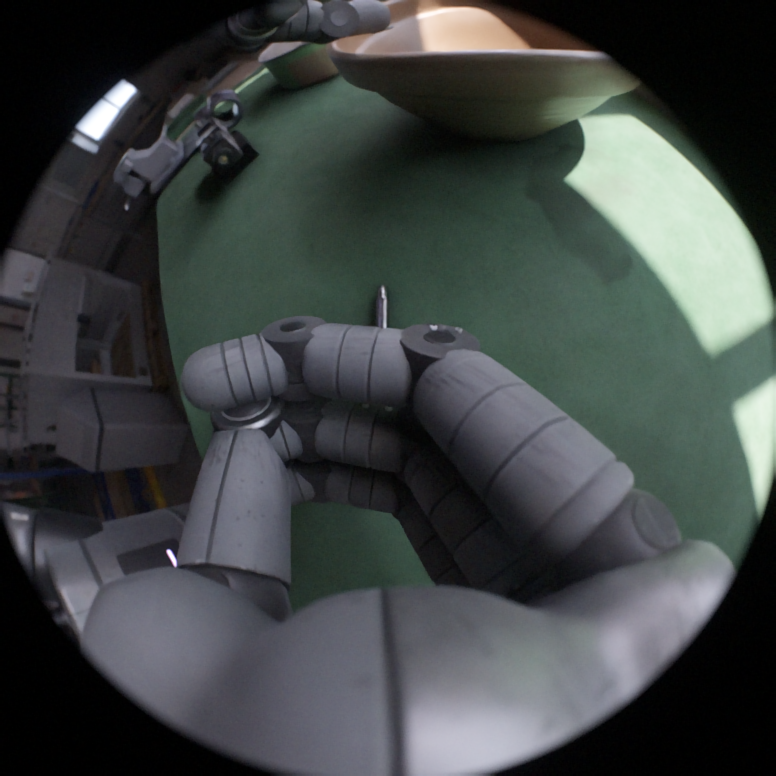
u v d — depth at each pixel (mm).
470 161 201
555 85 79
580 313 167
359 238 232
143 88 1063
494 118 134
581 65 59
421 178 217
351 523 215
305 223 257
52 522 229
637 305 150
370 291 224
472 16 119
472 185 200
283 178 280
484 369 73
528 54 65
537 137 179
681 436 131
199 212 346
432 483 93
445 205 207
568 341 170
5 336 2983
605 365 159
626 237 152
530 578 59
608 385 157
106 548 286
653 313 145
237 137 294
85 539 269
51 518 233
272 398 117
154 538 384
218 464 84
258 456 92
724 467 109
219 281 297
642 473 141
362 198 236
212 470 82
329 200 249
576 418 165
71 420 847
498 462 57
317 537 225
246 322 271
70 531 252
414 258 213
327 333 95
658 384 142
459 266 200
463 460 66
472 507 80
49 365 863
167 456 1461
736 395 108
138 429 1180
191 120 487
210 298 300
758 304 93
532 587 57
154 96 1221
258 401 110
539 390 175
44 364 831
